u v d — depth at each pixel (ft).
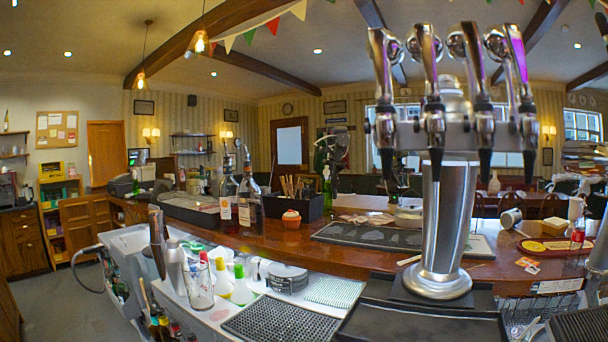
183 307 2.116
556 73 5.949
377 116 1.064
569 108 6.719
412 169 3.166
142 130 11.196
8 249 4.126
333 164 3.683
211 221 2.969
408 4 5.239
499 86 9.662
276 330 1.834
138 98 10.772
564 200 5.439
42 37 3.733
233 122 17.152
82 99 8.045
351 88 14.879
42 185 6.561
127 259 3.109
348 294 2.370
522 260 1.357
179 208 3.386
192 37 6.282
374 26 6.181
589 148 0.630
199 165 14.726
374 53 1.030
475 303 1.175
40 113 6.183
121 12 4.590
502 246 1.743
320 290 2.502
